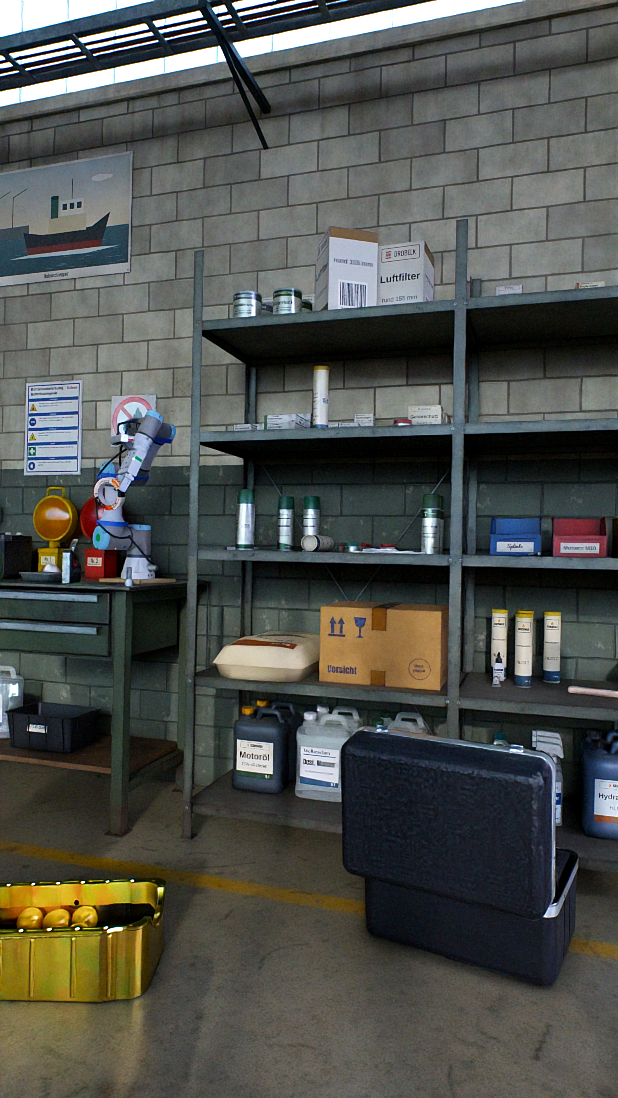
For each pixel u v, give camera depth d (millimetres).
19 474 3308
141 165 3136
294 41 3036
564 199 2608
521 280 2650
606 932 1897
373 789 1671
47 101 3251
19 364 3316
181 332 3067
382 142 2814
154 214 3114
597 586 2559
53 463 3249
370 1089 1326
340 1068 1378
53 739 2773
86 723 2829
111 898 1786
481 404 2688
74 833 2479
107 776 3102
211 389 3022
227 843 2421
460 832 1576
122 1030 1474
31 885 1789
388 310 2273
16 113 3302
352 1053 1420
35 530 3278
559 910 1646
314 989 1625
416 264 2503
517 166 2659
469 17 2689
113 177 3172
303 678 2442
